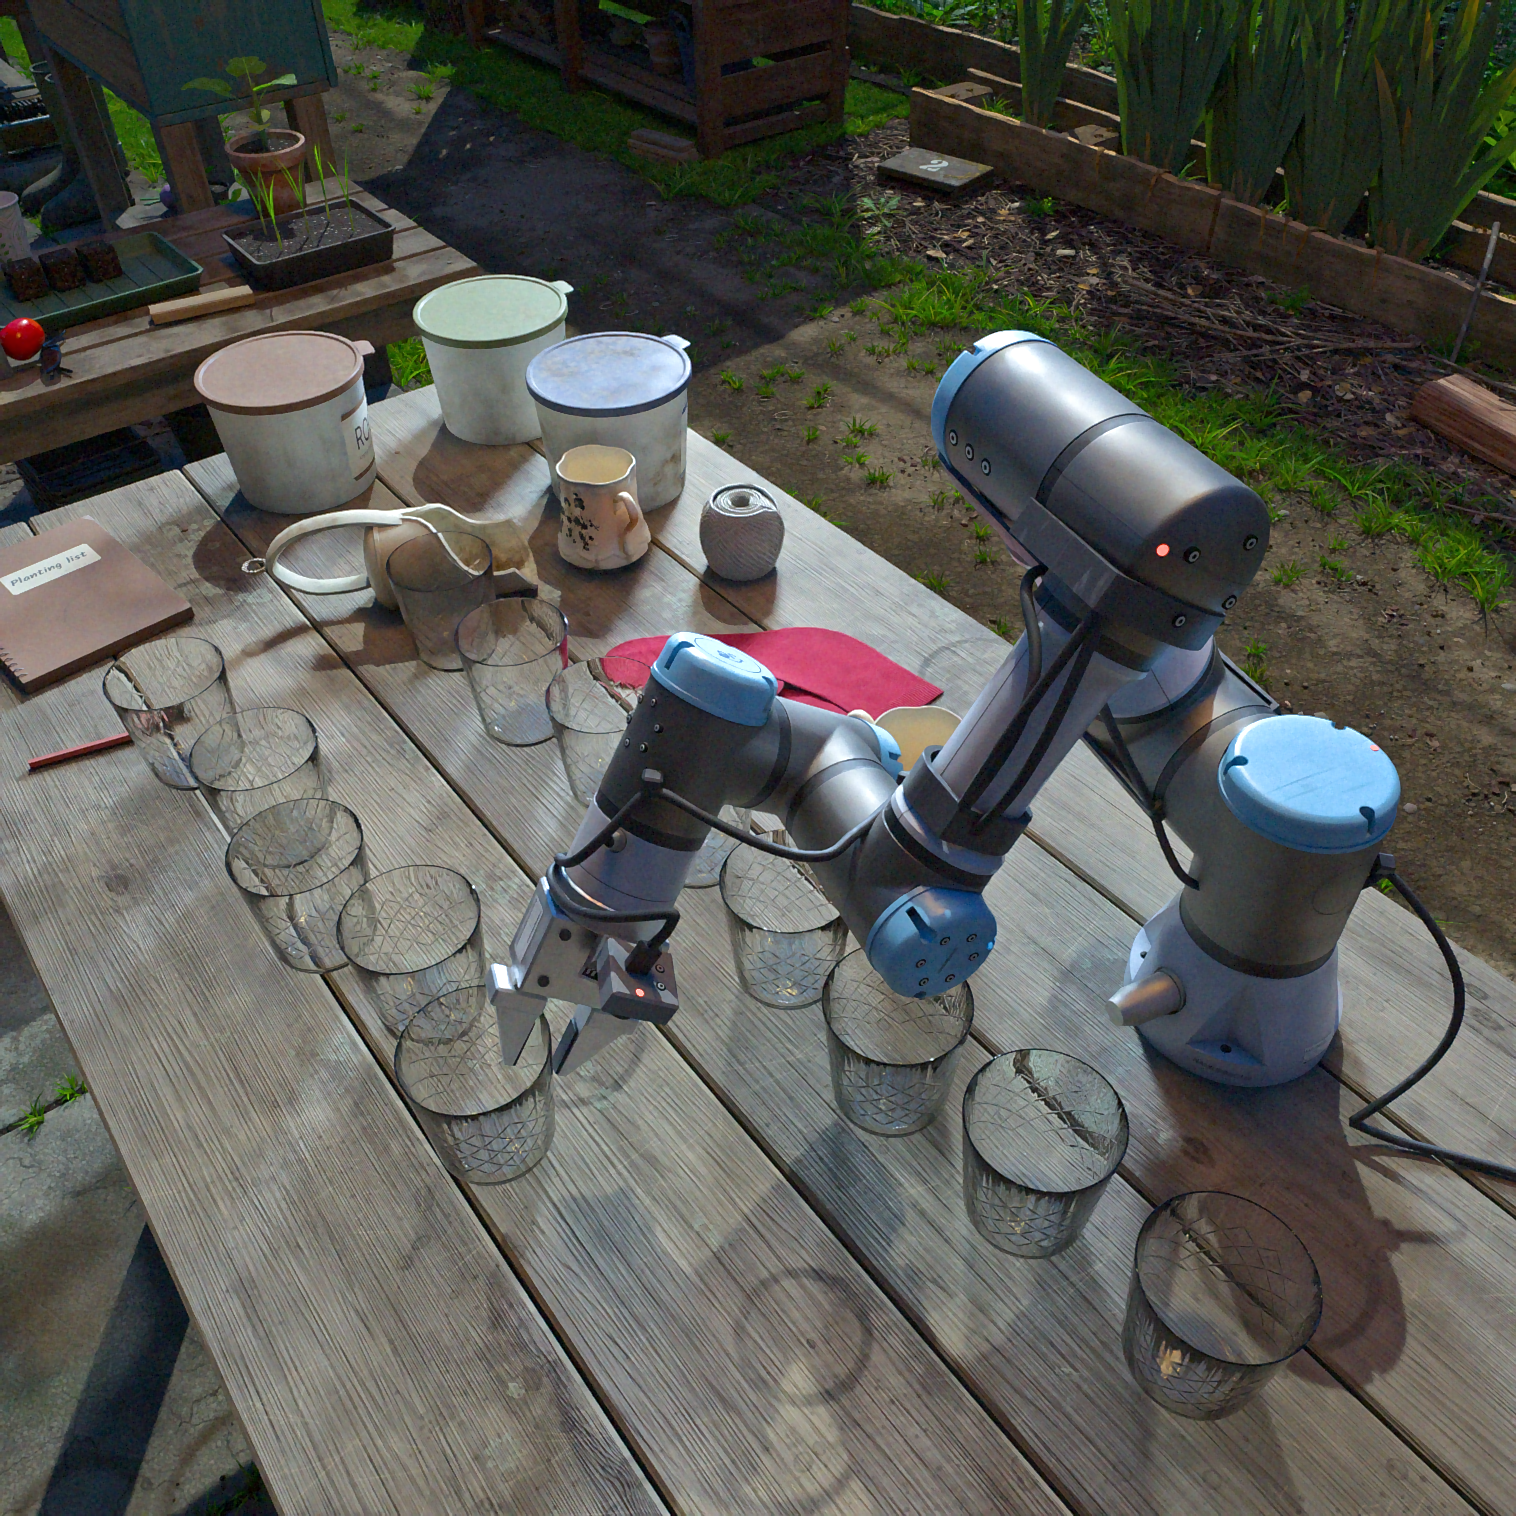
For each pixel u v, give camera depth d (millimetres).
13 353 1826
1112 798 972
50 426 1860
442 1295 706
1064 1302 697
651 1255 720
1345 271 3288
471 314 1320
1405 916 885
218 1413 1414
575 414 1177
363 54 5141
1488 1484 629
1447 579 2485
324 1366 680
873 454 2857
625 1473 640
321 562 1214
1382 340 3197
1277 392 3020
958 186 3868
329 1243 729
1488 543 2570
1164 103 3617
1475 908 1900
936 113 4147
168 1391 1432
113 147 3868
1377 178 3267
